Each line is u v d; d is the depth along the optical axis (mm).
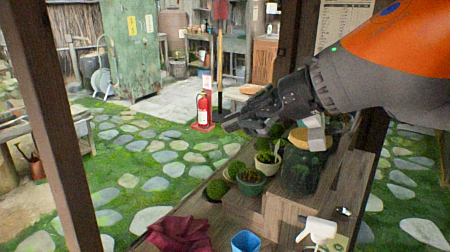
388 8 364
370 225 2032
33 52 429
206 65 5122
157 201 2247
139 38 3849
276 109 450
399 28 334
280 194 771
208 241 812
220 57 3380
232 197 888
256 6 4296
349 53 375
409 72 339
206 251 782
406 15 333
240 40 4527
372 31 359
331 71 388
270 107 466
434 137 3238
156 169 2638
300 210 749
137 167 2669
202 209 962
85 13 4716
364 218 2094
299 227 771
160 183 2452
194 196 1022
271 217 811
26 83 448
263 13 4553
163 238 805
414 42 326
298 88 426
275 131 1374
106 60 4427
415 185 2445
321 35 1298
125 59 3794
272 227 823
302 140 692
